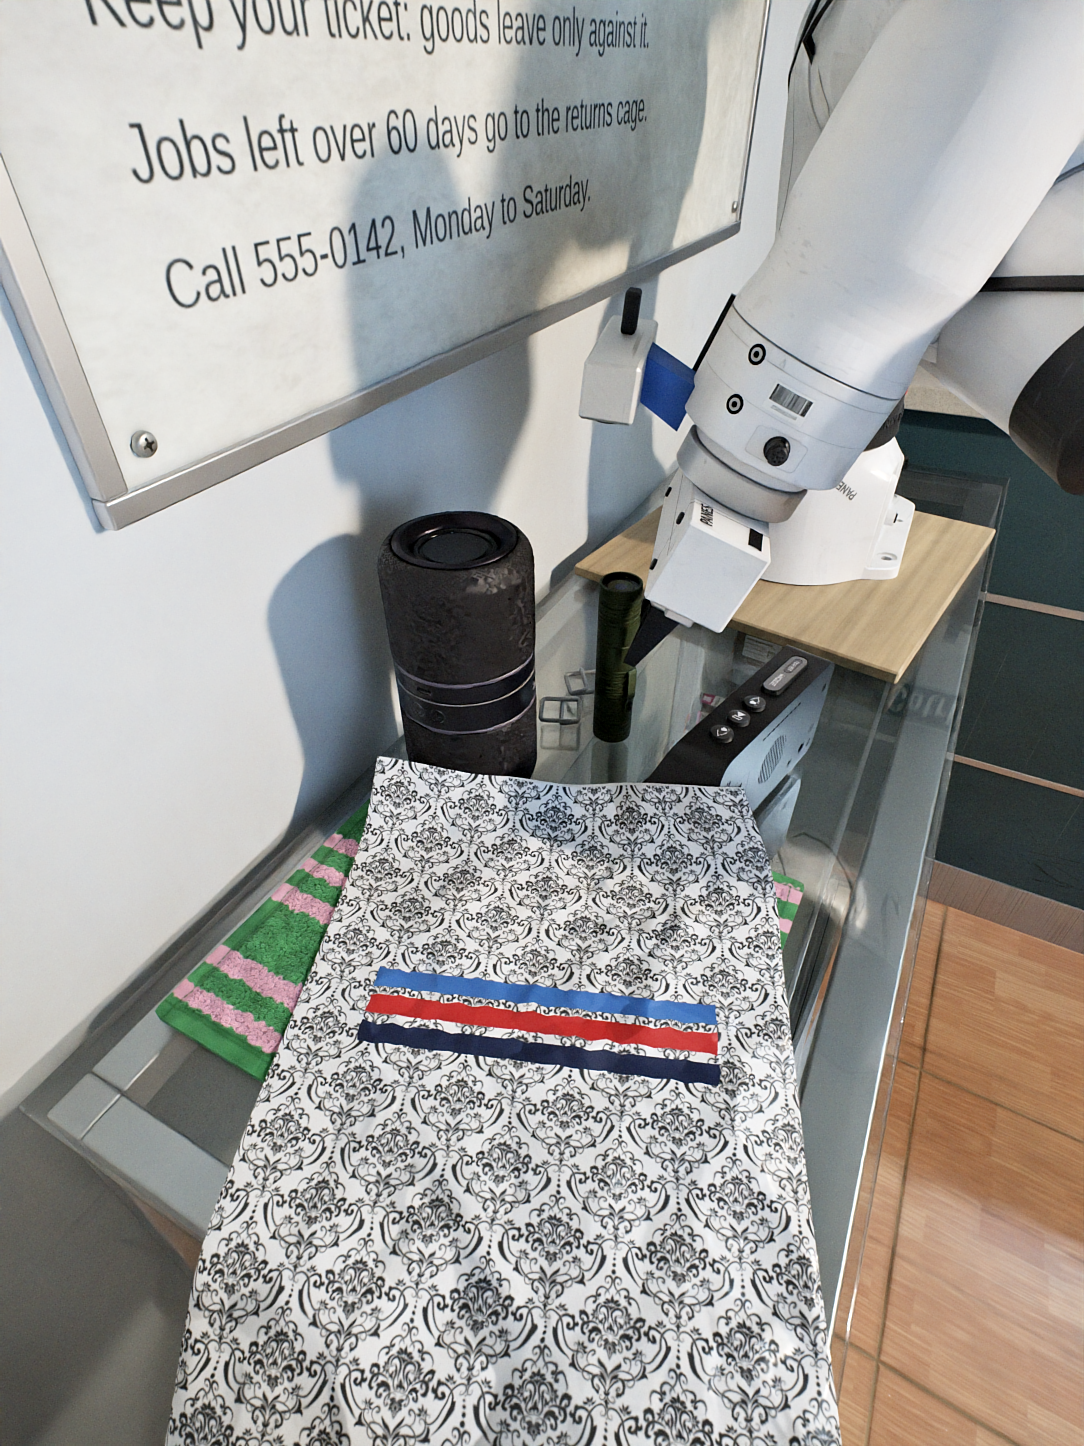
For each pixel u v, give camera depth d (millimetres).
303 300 358
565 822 446
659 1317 274
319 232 355
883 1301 1004
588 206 558
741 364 340
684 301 794
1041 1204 1088
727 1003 364
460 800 440
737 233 846
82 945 363
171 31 276
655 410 377
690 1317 275
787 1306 279
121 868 369
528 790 450
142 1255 473
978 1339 976
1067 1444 907
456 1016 361
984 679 1193
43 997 353
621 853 431
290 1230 297
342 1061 345
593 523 755
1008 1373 952
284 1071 341
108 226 275
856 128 290
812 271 314
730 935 392
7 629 290
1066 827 1269
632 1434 254
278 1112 328
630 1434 254
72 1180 404
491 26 417
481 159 440
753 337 333
